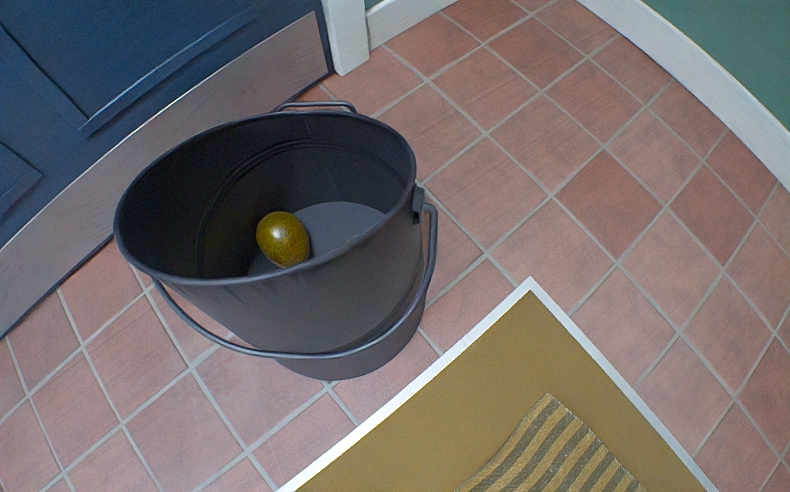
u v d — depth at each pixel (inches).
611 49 31.89
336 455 22.61
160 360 24.69
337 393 23.88
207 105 25.02
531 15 33.29
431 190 27.86
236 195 20.98
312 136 19.68
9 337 25.31
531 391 23.41
